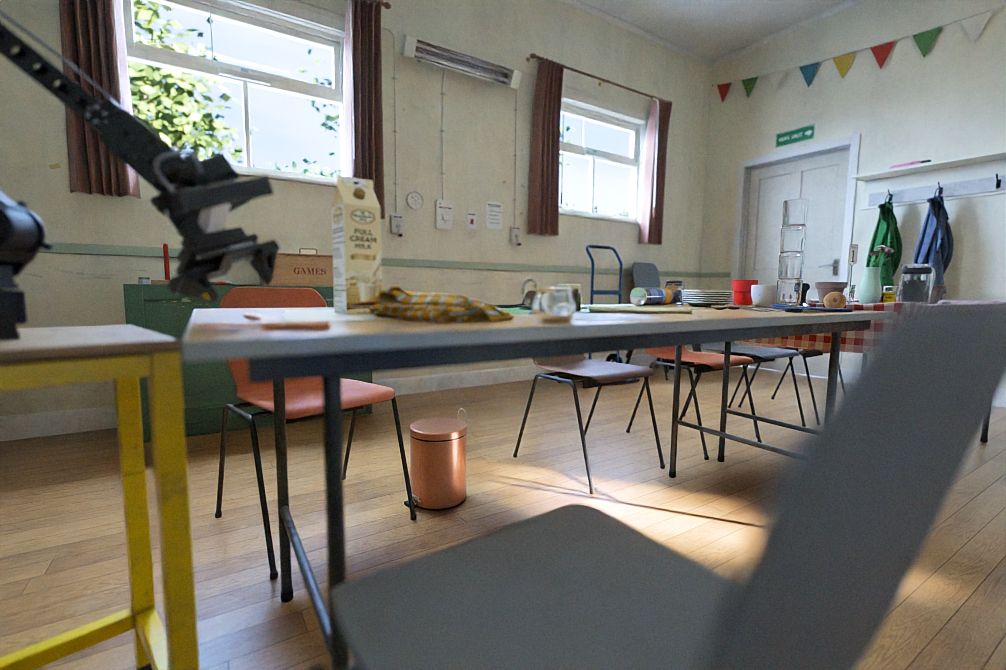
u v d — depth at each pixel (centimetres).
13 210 63.4
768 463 212.8
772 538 14.4
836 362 142.3
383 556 135.5
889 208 366.9
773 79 441.7
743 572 14.3
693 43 458.6
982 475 201.6
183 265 67.3
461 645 44.3
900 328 14.8
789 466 13.6
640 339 87.7
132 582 90.5
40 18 225.5
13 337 63.3
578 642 45.2
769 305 161.2
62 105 232.4
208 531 148.2
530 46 375.1
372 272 91.4
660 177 450.3
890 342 14.6
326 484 63.3
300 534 147.0
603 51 416.3
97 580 123.0
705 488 185.0
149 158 65.9
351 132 293.3
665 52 458.7
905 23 361.3
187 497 68.0
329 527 63.7
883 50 371.7
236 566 129.9
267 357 53.8
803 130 425.1
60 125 232.7
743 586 14.5
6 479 185.7
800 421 282.9
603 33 414.3
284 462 111.9
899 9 364.0
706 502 172.7
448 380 361.5
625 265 456.3
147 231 255.1
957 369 20.3
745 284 170.3
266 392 150.5
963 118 336.6
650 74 450.4
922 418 19.6
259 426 258.3
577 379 189.1
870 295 208.7
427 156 337.1
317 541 143.1
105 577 124.3
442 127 340.0
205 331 54.9
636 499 174.5
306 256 263.4
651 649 44.6
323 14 291.9
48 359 56.3
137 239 253.1
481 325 68.9
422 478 163.3
